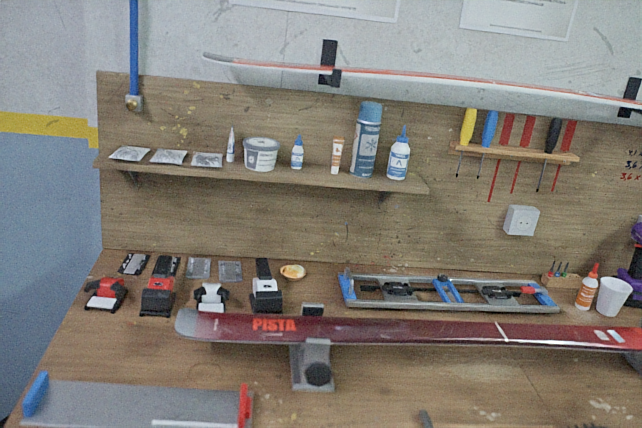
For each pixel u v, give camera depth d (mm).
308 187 1604
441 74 1430
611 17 1505
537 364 1355
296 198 1614
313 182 1458
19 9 1428
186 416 1057
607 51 1543
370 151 1479
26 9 1430
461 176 1636
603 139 1632
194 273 1545
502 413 1178
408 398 1189
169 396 1100
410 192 1496
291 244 1673
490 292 1587
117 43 1412
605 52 1544
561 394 1259
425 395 1204
